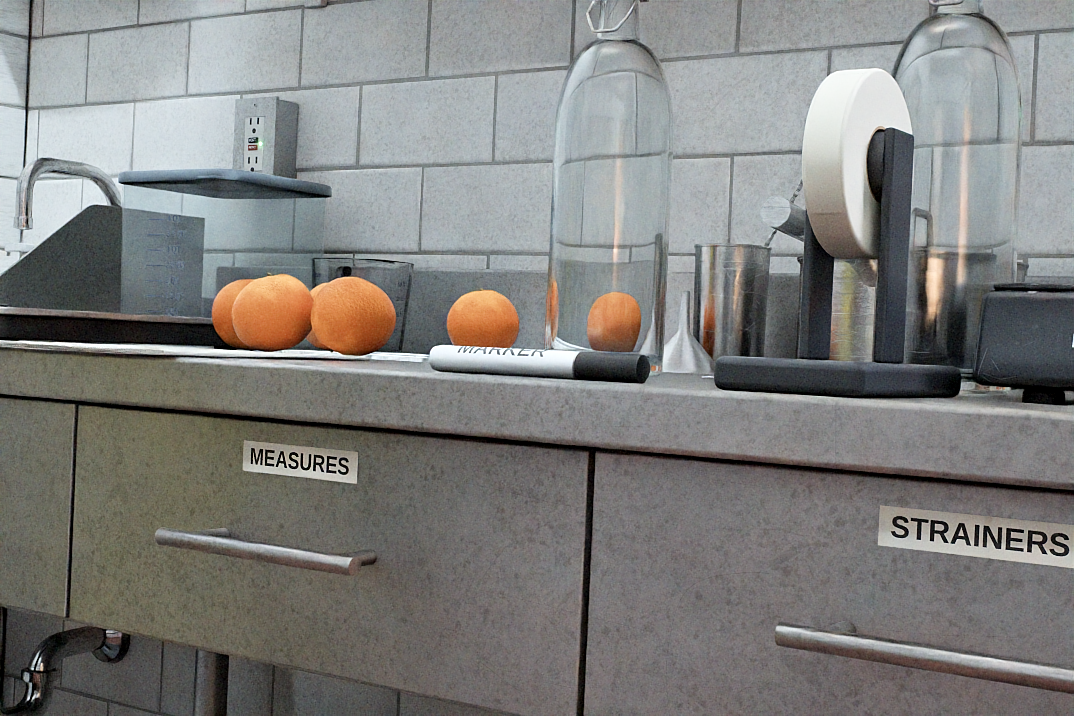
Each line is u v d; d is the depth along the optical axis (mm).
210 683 1863
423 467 929
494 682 896
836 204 807
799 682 787
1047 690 716
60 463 1120
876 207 838
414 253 1794
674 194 1597
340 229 1857
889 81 846
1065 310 810
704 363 1255
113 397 1047
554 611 873
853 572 772
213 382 992
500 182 1723
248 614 1009
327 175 1871
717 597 815
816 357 857
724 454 783
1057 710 714
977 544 736
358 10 1848
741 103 1554
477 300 1377
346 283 1195
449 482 917
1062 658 713
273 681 1909
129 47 2078
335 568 909
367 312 1186
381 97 1825
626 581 847
